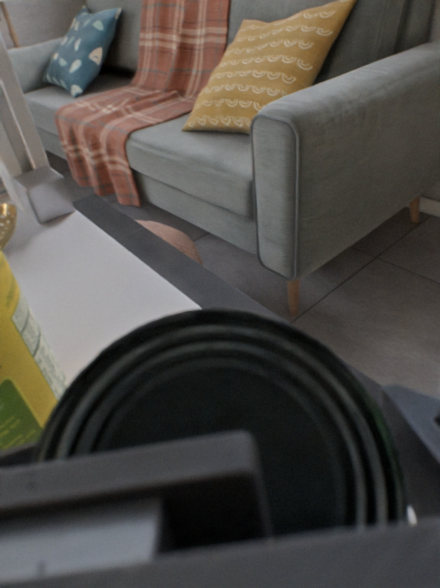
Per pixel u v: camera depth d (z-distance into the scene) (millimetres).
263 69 1216
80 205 411
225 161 1169
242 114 1219
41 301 290
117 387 104
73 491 50
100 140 1602
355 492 95
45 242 354
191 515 51
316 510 94
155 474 50
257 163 988
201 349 109
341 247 1164
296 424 102
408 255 1458
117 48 2076
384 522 92
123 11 1962
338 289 1353
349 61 1228
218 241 1656
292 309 1267
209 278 296
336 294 1335
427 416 90
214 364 107
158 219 1849
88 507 50
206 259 1565
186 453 53
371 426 101
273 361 108
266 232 1086
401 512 92
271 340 109
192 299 280
